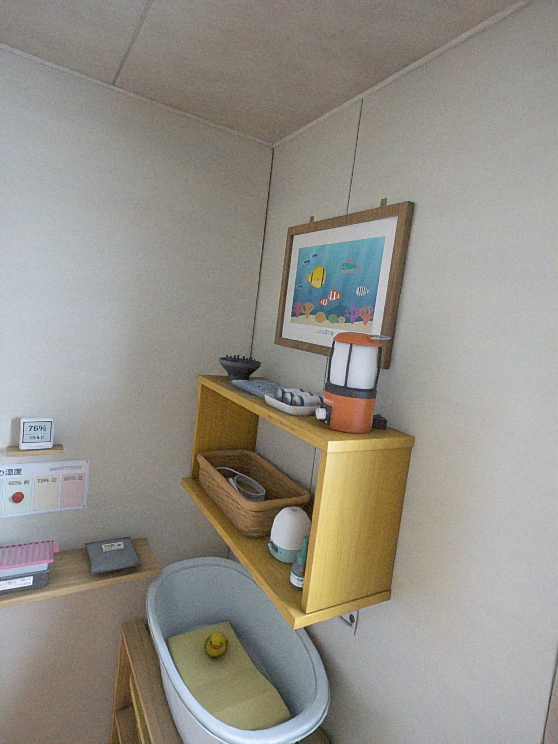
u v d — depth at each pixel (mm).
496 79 701
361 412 765
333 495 729
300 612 743
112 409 1205
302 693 969
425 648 769
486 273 697
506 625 648
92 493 1215
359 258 946
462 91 754
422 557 781
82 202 1090
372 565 804
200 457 1189
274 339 1268
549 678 596
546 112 631
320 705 856
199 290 1274
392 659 833
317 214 1108
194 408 1325
